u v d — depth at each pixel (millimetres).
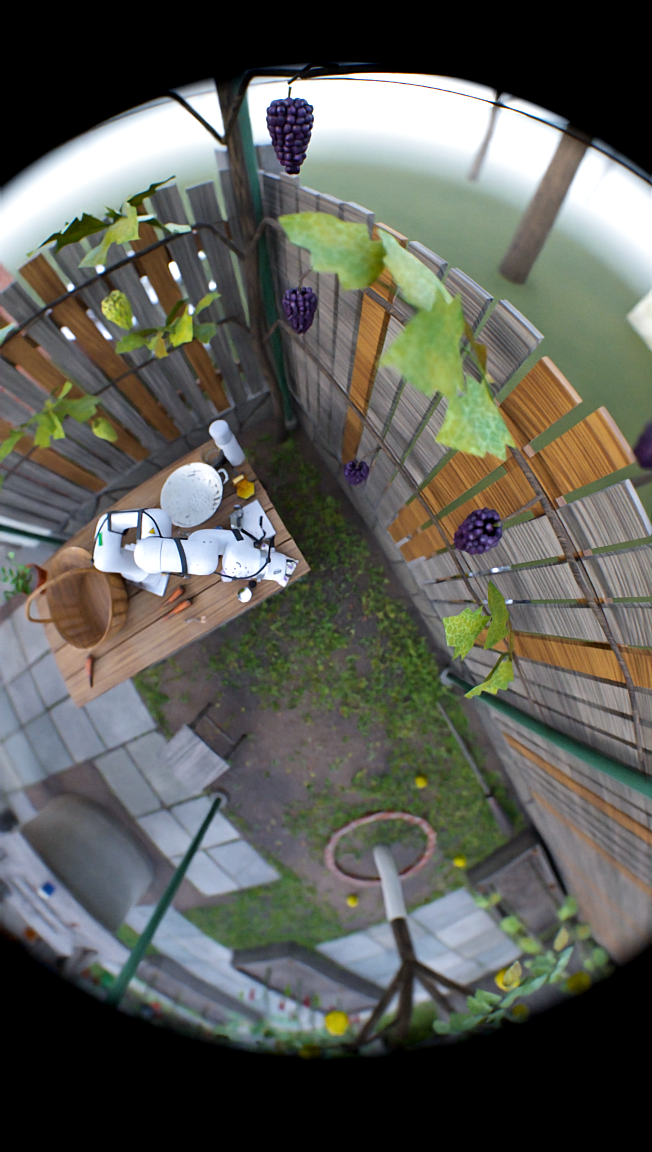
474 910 1388
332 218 191
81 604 922
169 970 1003
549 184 981
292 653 1669
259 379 1452
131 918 1217
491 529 439
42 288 411
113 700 1564
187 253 611
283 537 994
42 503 1173
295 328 590
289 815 1519
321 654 1675
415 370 240
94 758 1490
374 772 1587
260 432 1837
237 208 530
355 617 1710
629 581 357
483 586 872
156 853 1400
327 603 1714
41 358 605
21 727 1460
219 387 1344
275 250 687
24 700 1497
